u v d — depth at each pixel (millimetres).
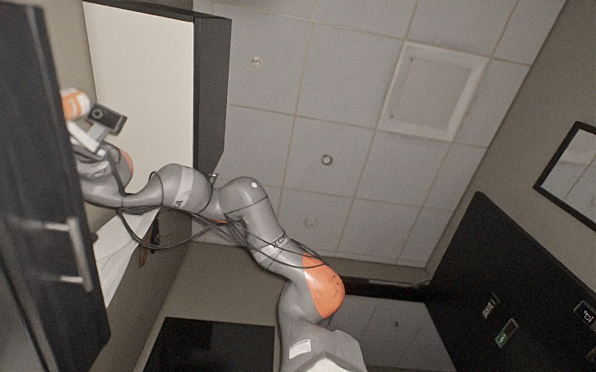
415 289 2616
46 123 407
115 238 1020
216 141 1400
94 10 851
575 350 1337
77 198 495
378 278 2679
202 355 1751
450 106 2121
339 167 2344
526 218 1879
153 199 827
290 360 768
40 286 441
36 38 369
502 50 1949
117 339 1406
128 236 1055
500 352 1741
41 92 390
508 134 2119
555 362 1419
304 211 2545
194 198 887
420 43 1920
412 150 2288
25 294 422
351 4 1799
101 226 1117
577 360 1324
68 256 497
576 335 1339
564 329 1394
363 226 2642
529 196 1880
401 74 2029
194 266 2421
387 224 2637
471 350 1974
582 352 1308
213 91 1180
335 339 754
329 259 2783
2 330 453
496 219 1881
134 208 860
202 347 1792
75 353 560
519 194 1956
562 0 1816
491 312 1835
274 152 2267
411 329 3395
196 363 1707
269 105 2089
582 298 1331
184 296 2160
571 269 1570
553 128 1785
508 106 2136
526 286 1618
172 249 2114
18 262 394
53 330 486
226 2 1782
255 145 2235
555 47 1850
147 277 1689
